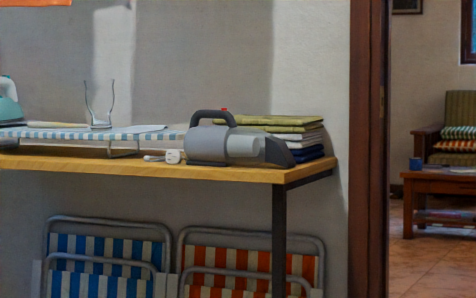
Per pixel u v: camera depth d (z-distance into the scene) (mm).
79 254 3232
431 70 8276
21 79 3354
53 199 3324
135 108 3164
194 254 3074
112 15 3182
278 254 2515
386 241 2866
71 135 2808
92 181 3251
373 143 2820
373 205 2830
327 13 2862
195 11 3050
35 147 3213
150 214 3161
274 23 2937
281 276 2515
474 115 7889
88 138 2785
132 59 3158
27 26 3331
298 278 2889
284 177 2466
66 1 2800
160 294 3071
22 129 2943
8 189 3405
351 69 2823
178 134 2781
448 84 8220
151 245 3142
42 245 3318
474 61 8164
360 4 2801
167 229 3122
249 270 2990
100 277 3190
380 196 2838
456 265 5487
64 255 3248
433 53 8261
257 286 2975
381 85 2817
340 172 2872
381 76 2814
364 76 2808
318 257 2896
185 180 3098
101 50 3207
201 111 2647
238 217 3025
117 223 3194
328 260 2904
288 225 2954
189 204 3097
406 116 8392
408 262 5574
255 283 2978
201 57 3050
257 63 2968
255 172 2498
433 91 8279
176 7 3078
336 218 2886
